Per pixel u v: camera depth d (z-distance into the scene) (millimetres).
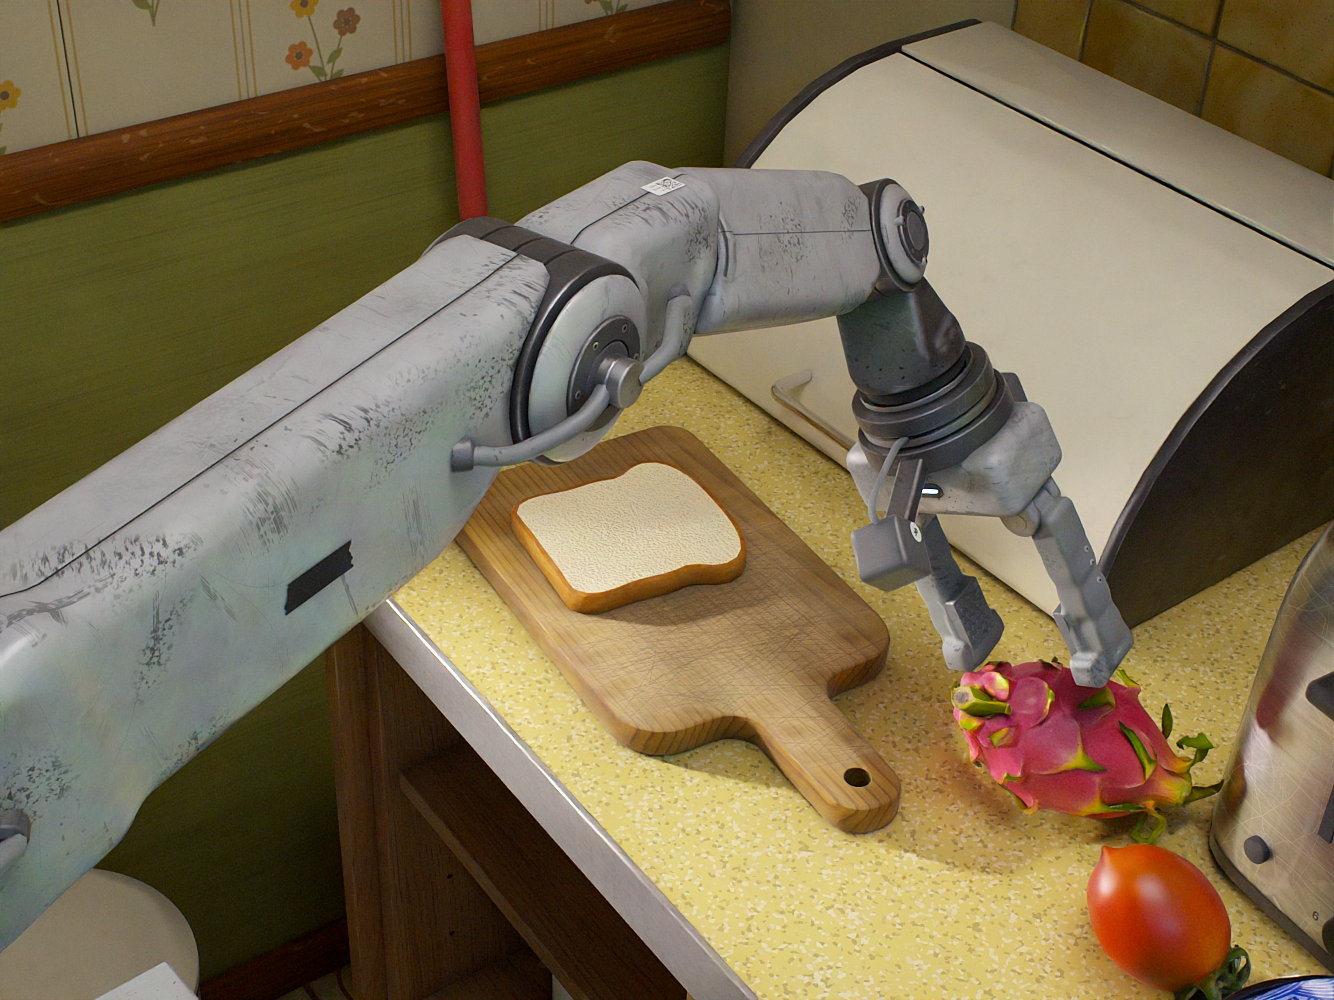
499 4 1546
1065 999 874
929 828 957
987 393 836
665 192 644
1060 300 1094
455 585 1098
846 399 1179
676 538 1090
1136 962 853
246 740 1794
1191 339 1045
